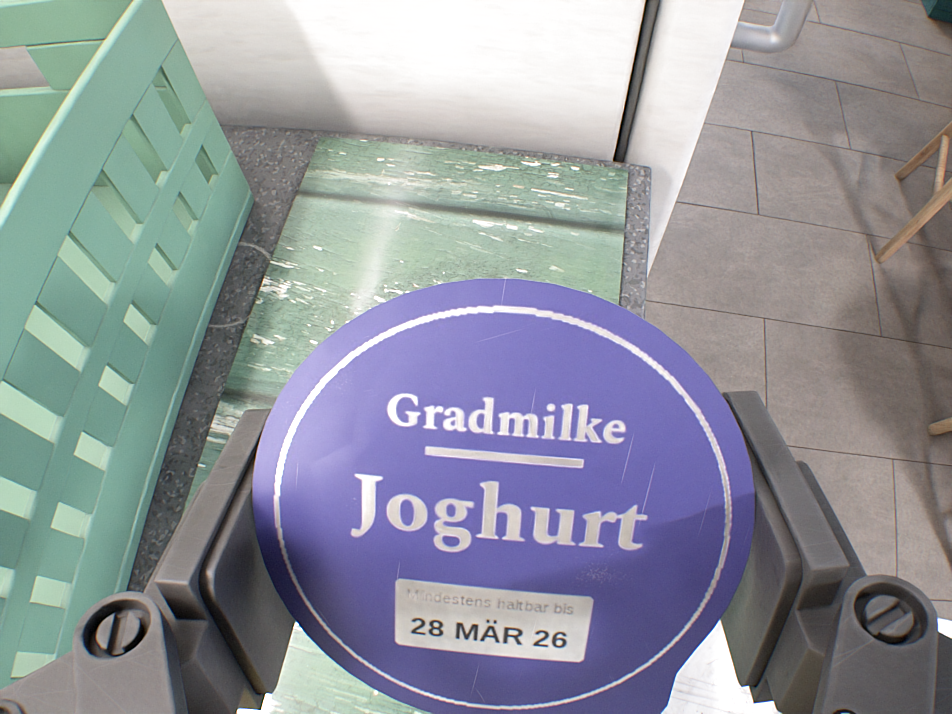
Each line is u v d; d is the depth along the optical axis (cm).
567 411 8.1
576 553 8.5
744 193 154.8
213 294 37.6
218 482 8.9
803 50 180.9
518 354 8.0
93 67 23.9
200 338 36.6
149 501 32.3
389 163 42.4
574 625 8.8
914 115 168.3
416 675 9.3
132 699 6.1
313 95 44.1
